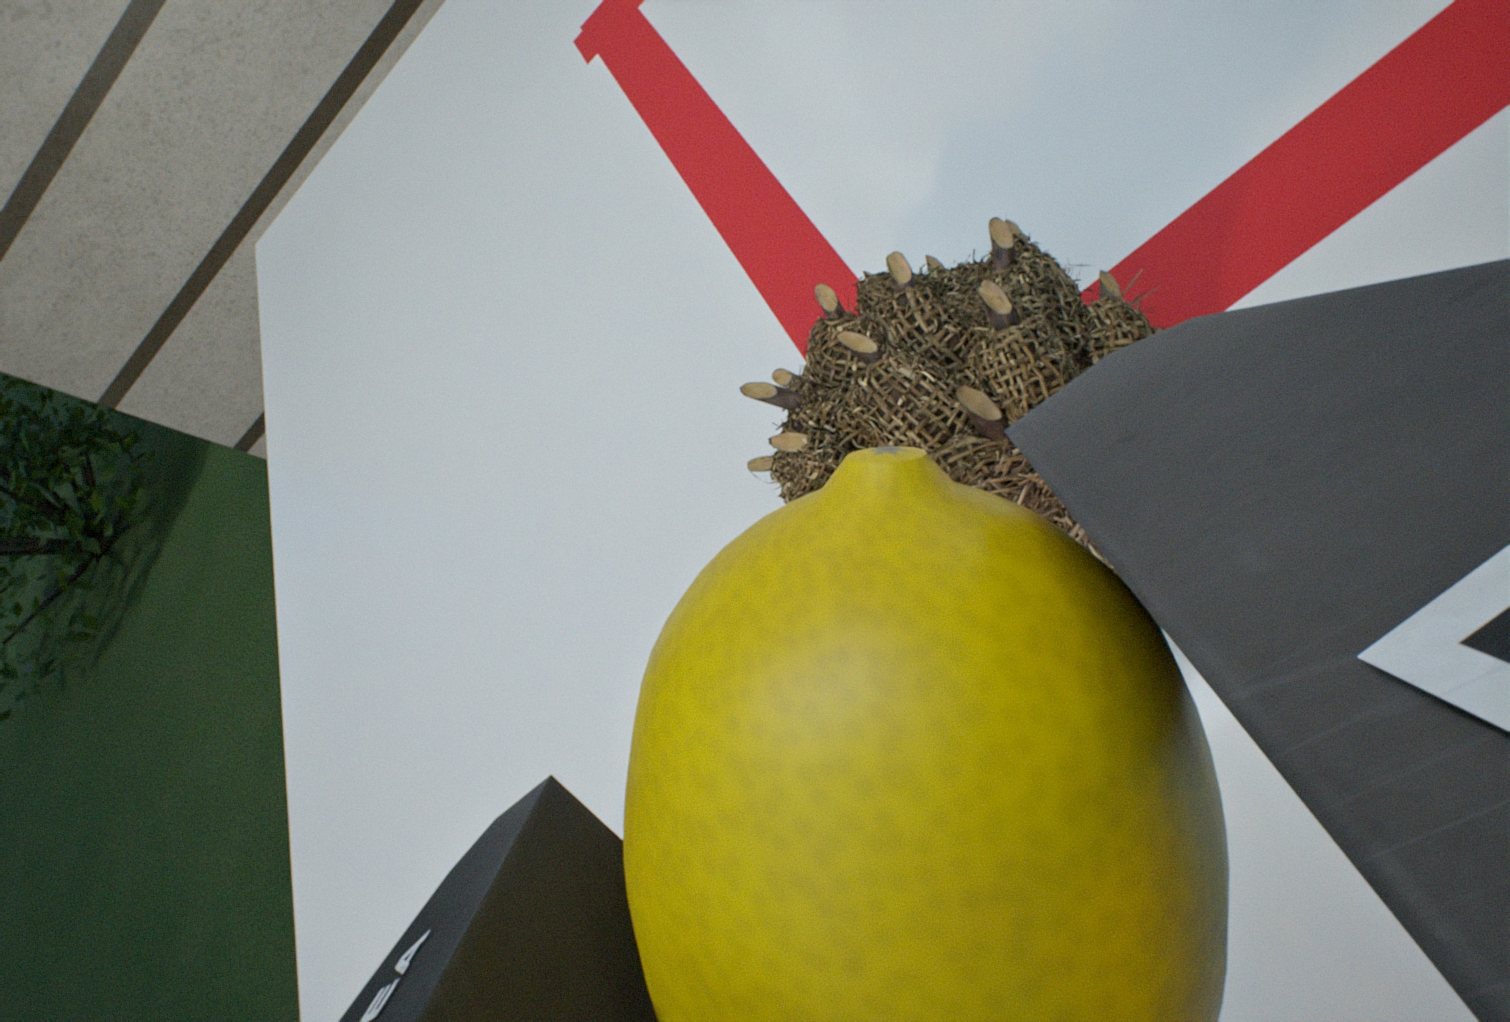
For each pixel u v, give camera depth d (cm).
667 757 5.7
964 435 17.2
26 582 278.5
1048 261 19.0
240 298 86.9
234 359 92.0
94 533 338.8
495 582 37.6
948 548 5.5
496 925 6.7
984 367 17.0
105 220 76.0
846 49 34.8
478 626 37.4
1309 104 22.8
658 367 35.6
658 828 5.8
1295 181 22.4
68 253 76.8
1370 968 16.7
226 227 80.9
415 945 7.1
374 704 40.3
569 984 6.9
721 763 5.3
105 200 74.7
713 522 31.0
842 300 30.6
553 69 49.9
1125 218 25.0
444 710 36.9
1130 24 27.0
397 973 7.0
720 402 32.7
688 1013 5.7
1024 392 16.5
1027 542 5.7
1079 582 5.5
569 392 38.8
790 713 5.1
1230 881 18.5
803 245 32.6
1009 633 5.0
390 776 37.7
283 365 60.4
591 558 34.3
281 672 46.6
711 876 5.3
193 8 66.8
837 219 32.0
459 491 41.7
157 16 66.3
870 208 31.2
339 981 35.4
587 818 8.4
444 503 42.1
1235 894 18.4
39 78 66.2
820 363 21.1
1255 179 23.0
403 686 39.3
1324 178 21.9
